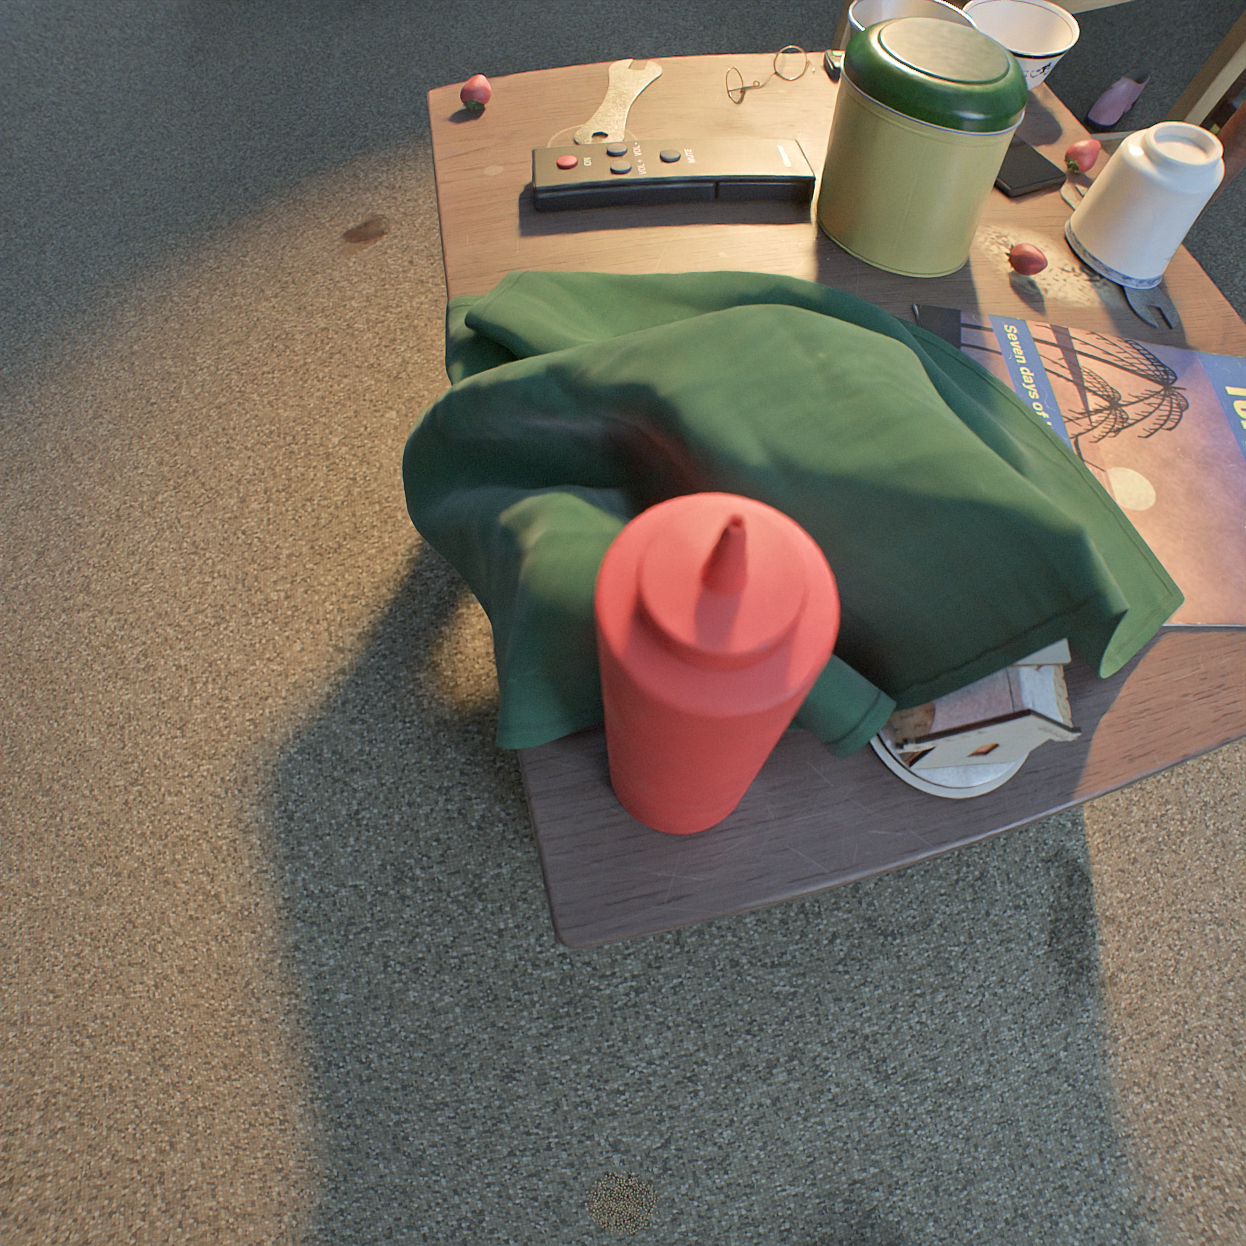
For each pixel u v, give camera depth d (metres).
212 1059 0.673
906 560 0.262
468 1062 0.684
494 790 0.783
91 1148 0.633
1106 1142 0.630
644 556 0.179
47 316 1.075
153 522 0.905
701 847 0.321
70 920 0.720
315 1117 0.656
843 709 0.283
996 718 0.271
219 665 0.833
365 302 1.032
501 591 0.339
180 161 1.228
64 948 0.708
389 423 0.948
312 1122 0.654
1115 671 0.336
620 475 0.354
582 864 0.319
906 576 0.266
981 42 0.339
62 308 1.080
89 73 1.371
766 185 0.451
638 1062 0.685
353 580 0.869
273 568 0.876
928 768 0.324
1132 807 0.762
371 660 0.834
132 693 0.820
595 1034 0.696
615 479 0.355
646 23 1.377
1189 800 0.761
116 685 0.824
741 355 0.282
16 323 1.073
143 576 0.877
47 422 0.982
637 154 0.453
